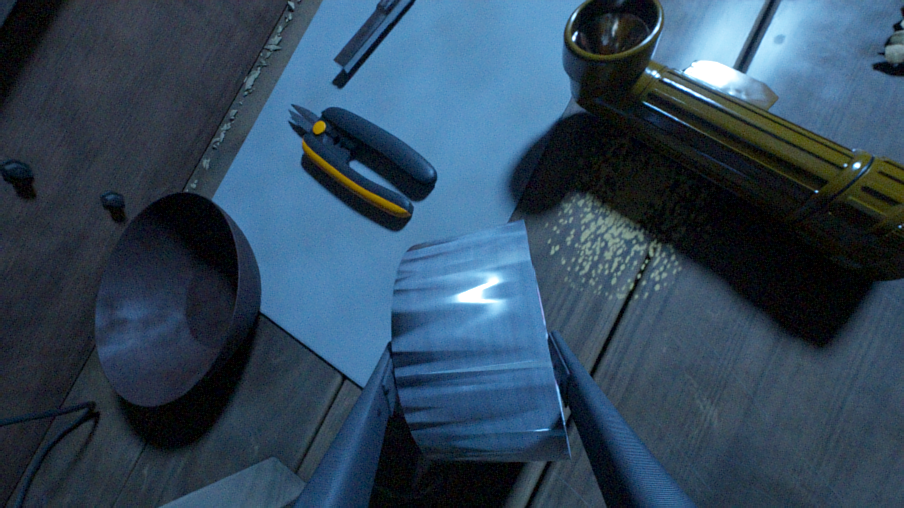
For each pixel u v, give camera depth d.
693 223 0.199
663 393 0.186
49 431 0.345
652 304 0.197
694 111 0.169
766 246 0.185
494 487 0.203
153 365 0.281
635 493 0.068
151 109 0.307
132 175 0.316
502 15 0.272
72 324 0.325
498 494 0.201
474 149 0.254
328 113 0.291
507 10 0.271
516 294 0.112
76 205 0.291
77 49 0.255
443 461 0.134
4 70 0.232
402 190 0.267
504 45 0.265
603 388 0.196
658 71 0.177
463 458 0.128
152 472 0.290
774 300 0.179
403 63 0.295
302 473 0.245
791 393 0.169
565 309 0.212
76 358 0.339
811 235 0.161
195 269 0.320
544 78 0.248
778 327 0.176
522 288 0.112
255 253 0.303
